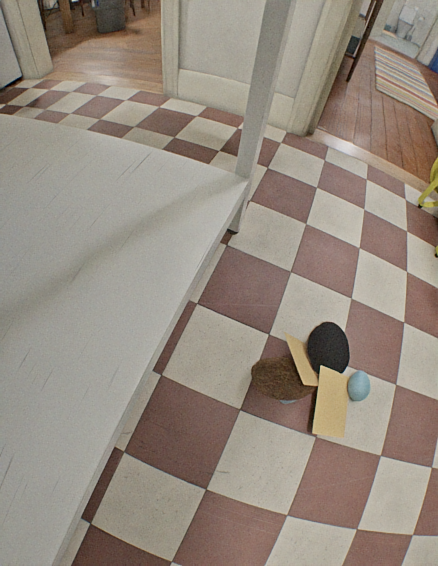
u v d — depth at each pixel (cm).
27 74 120.9
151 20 199.8
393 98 161.5
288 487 50.9
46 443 31.1
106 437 33.2
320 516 47.7
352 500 49.7
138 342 40.3
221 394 59.6
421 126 145.5
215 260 75.5
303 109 98.8
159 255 47.7
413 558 41.0
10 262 43.4
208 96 108.8
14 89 118.1
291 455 54.4
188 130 102.7
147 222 50.7
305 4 63.3
